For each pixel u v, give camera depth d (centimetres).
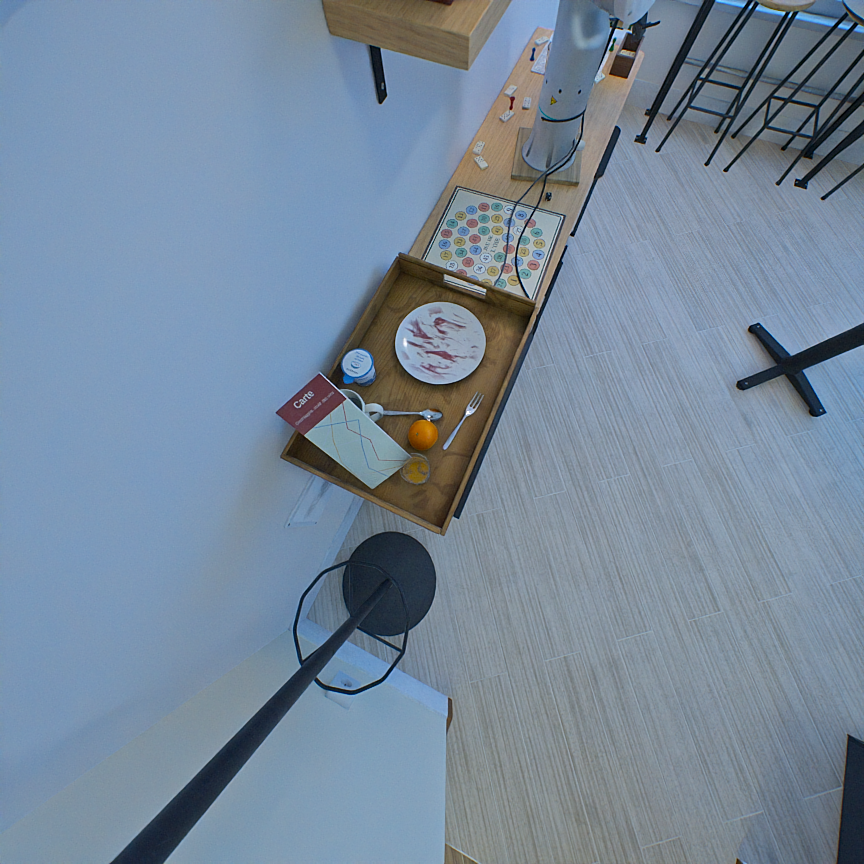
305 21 38.9
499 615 131.0
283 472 74.5
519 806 114.3
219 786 32.9
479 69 87.2
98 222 28.9
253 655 99.0
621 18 63.4
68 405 32.0
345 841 61.4
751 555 135.0
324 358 71.8
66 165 25.8
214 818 55.6
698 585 132.4
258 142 39.4
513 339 75.5
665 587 132.4
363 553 137.3
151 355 37.5
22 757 42.1
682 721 120.0
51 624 38.9
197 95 31.9
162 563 51.3
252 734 39.2
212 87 32.8
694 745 118.0
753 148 198.0
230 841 53.6
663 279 173.4
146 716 62.7
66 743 47.7
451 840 112.2
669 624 128.7
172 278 36.3
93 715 50.4
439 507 65.4
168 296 36.7
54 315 28.6
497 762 117.9
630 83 106.9
